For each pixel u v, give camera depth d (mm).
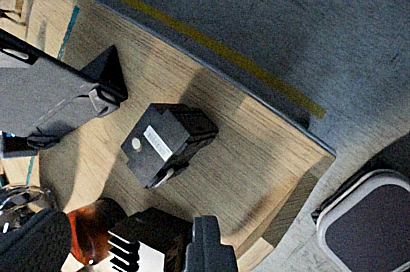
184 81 300
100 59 340
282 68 1033
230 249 78
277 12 1007
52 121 375
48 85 280
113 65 347
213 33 1165
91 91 304
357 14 855
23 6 484
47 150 479
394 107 836
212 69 283
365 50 861
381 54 835
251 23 1070
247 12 1071
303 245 1071
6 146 435
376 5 816
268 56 1055
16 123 357
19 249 72
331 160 230
